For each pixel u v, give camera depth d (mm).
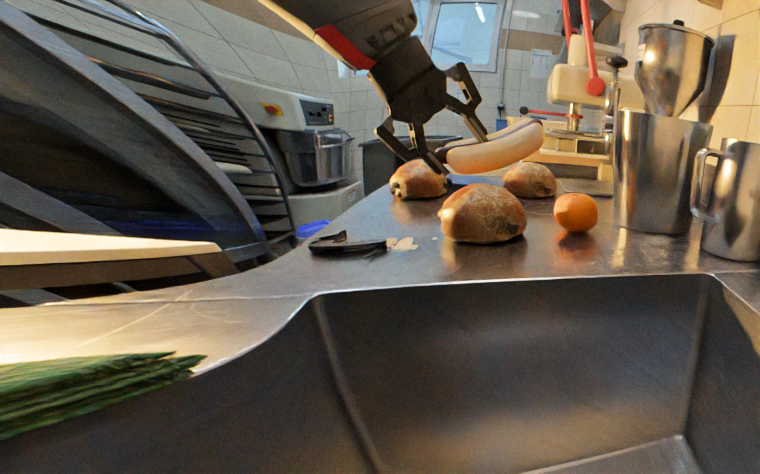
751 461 349
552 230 450
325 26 192
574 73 970
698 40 679
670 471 436
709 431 426
